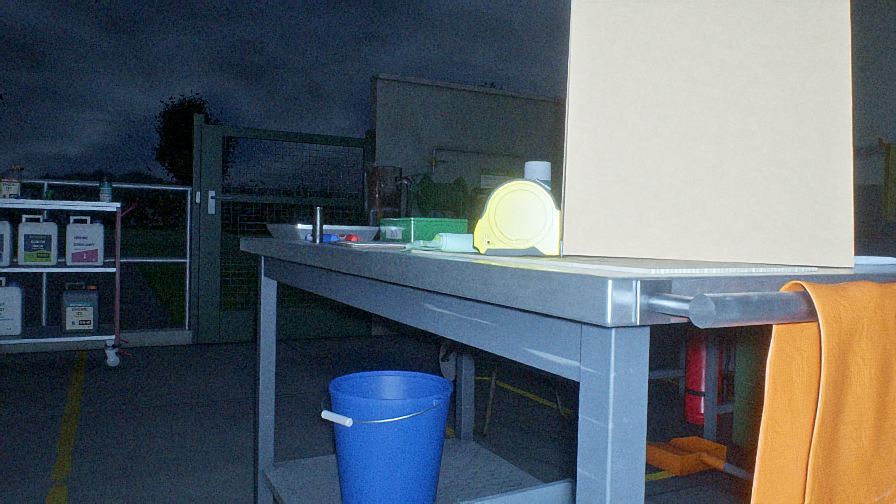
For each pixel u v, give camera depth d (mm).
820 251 692
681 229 712
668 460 2324
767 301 432
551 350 586
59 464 2249
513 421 2908
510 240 695
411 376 1619
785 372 487
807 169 703
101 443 2477
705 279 497
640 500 527
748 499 2095
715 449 2375
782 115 713
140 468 2234
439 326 781
